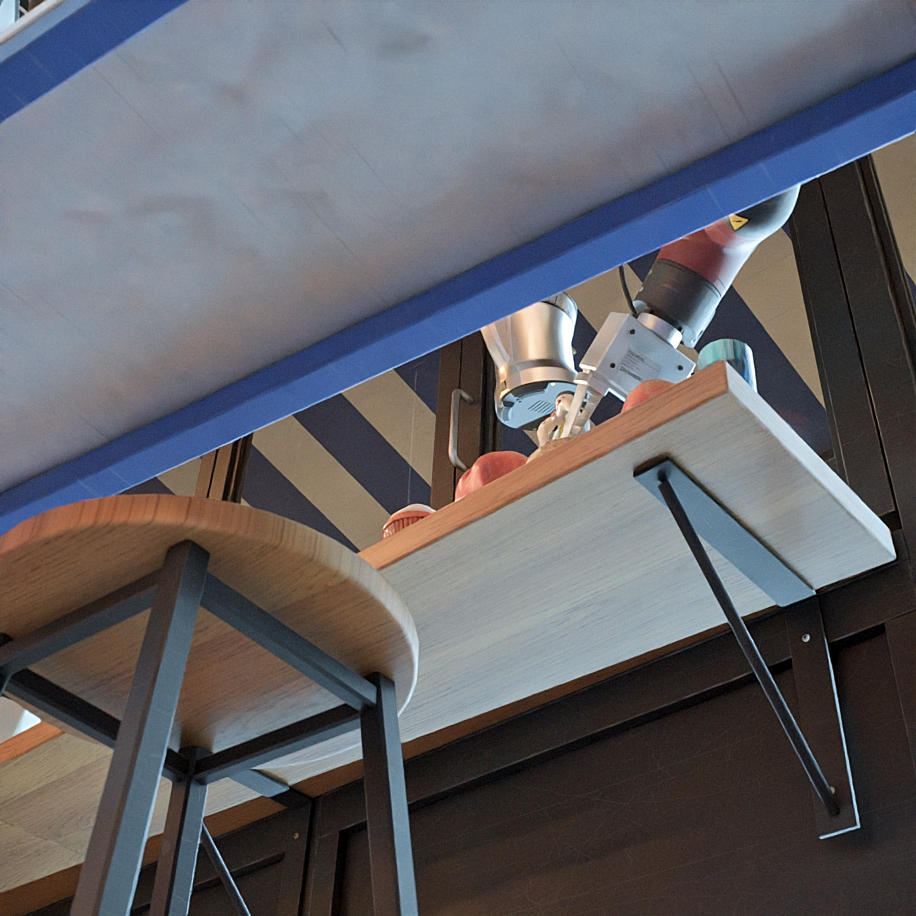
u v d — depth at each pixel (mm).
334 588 870
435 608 1405
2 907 2071
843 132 773
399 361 928
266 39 774
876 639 1308
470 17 759
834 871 1207
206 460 2530
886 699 1265
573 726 1501
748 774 1327
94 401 1016
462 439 1968
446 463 1963
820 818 1217
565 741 1497
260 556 846
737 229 1300
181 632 784
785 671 1363
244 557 847
